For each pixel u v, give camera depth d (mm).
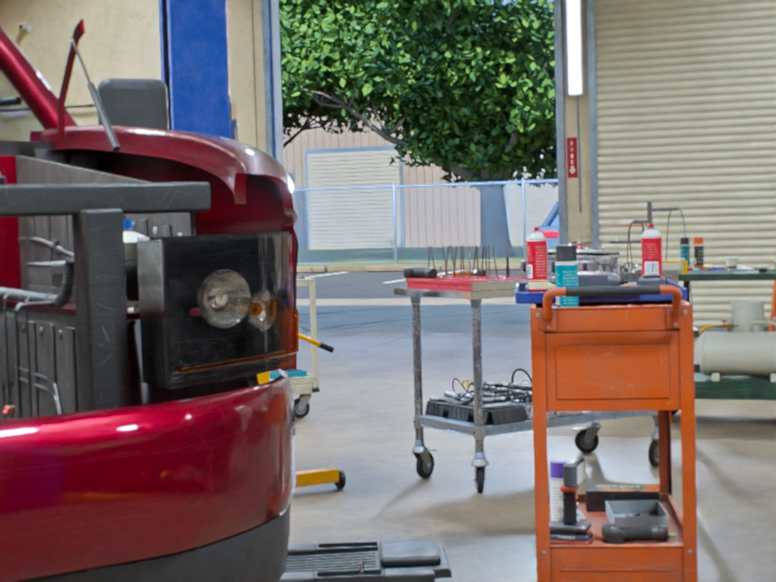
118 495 2513
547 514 4053
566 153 13801
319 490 6370
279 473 2904
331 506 6010
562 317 4022
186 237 2681
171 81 4972
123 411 2556
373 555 4708
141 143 3422
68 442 2466
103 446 2499
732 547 5084
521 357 11908
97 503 2491
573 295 3913
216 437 2674
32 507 2423
